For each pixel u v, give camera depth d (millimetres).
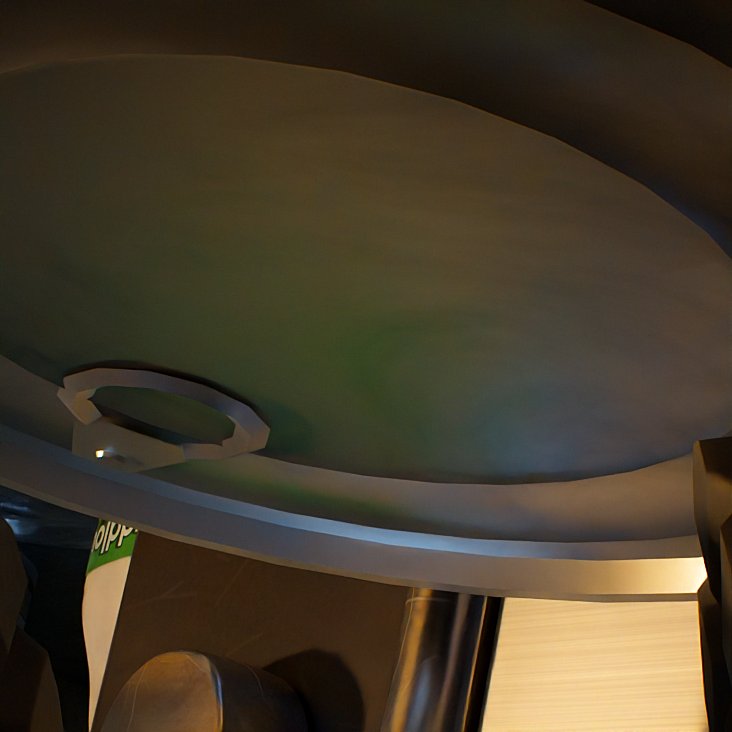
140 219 179
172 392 215
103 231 183
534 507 231
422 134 154
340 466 230
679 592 237
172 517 257
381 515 246
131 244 185
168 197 174
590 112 145
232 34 145
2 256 193
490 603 341
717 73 136
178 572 413
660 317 176
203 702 353
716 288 168
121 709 372
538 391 198
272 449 230
